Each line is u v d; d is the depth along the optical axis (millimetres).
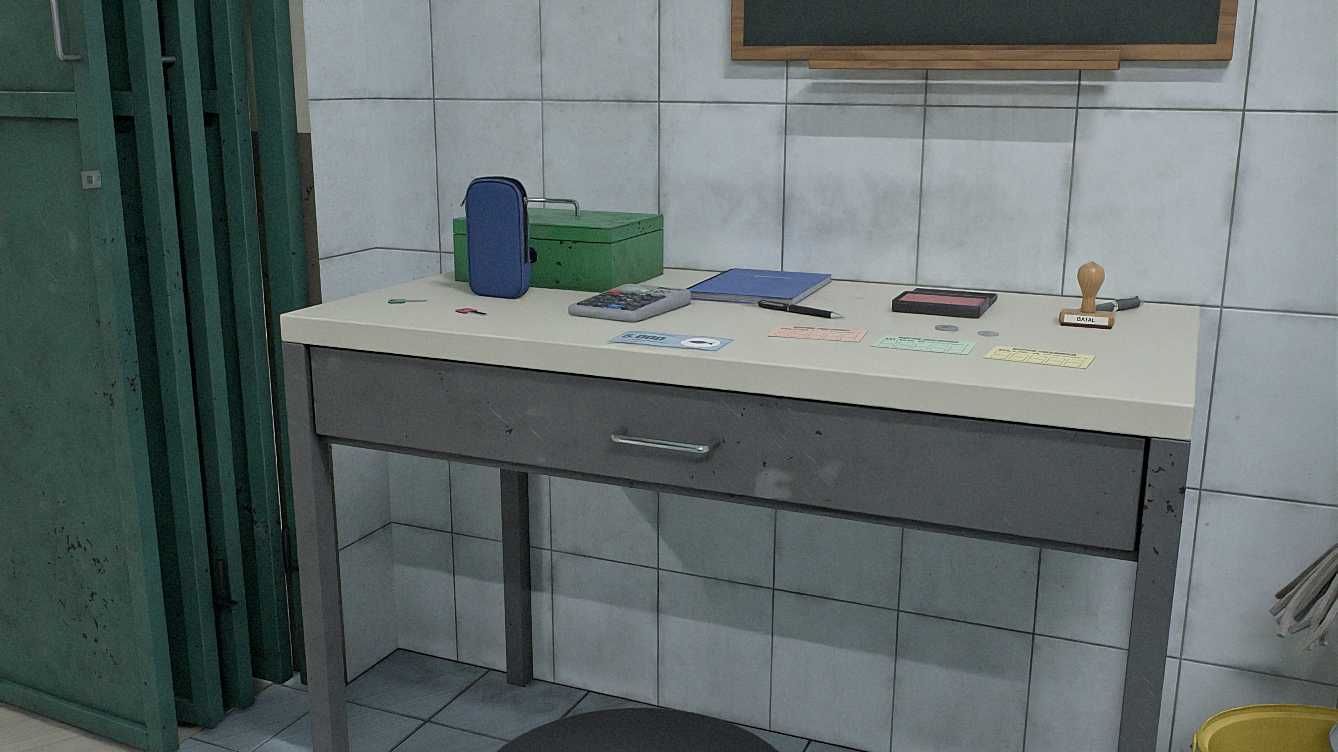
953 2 1612
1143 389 1165
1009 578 1777
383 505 2189
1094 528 1177
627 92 1846
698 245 1855
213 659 1952
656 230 1809
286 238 1933
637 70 1831
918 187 1704
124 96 1739
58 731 1982
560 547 2080
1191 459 1639
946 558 1809
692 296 1623
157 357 1844
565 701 2087
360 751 1929
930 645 1850
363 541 2145
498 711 2053
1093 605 1737
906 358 1289
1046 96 1610
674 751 1102
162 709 1865
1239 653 1671
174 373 1821
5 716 2027
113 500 1819
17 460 1902
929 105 1673
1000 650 1807
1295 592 1507
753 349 1328
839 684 1927
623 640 2071
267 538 2044
